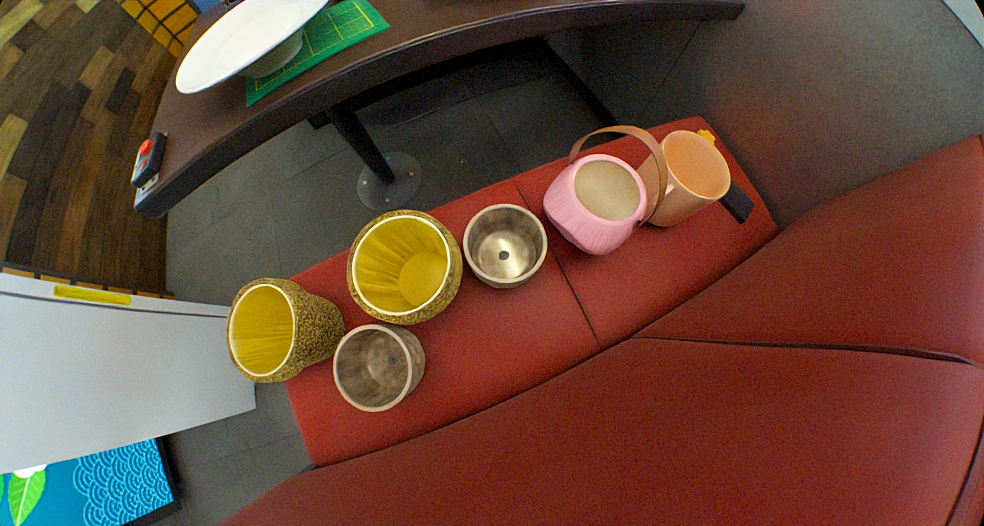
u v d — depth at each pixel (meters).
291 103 0.270
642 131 0.250
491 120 1.125
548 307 0.467
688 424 0.118
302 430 0.424
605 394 0.212
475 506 0.133
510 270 0.471
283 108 0.270
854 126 0.266
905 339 0.055
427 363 0.448
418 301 0.462
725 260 0.481
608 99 0.949
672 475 0.092
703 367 0.163
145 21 0.855
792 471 0.056
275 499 0.218
